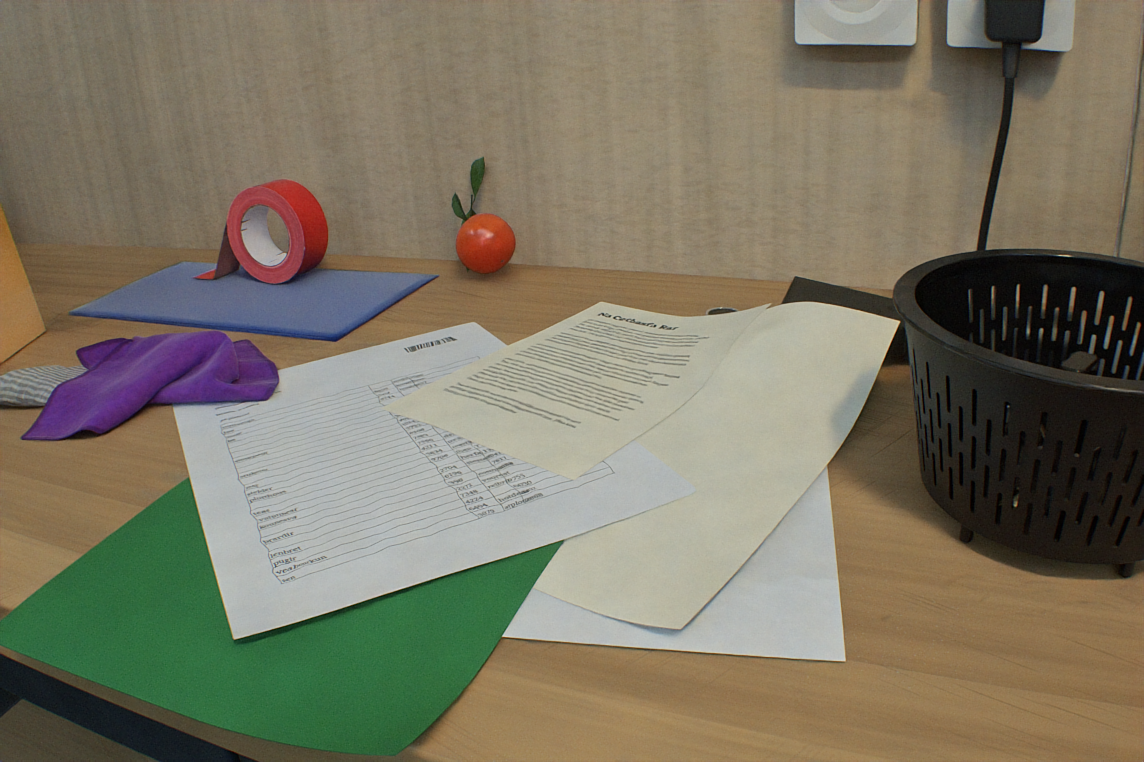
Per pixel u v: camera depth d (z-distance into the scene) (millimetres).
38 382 567
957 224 619
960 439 344
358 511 425
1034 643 311
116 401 531
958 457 349
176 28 808
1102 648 304
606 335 604
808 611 338
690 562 371
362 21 732
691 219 697
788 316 532
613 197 715
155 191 907
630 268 736
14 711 1241
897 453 442
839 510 401
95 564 398
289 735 295
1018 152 581
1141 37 522
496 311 668
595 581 365
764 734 287
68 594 377
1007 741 272
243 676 326
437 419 504
